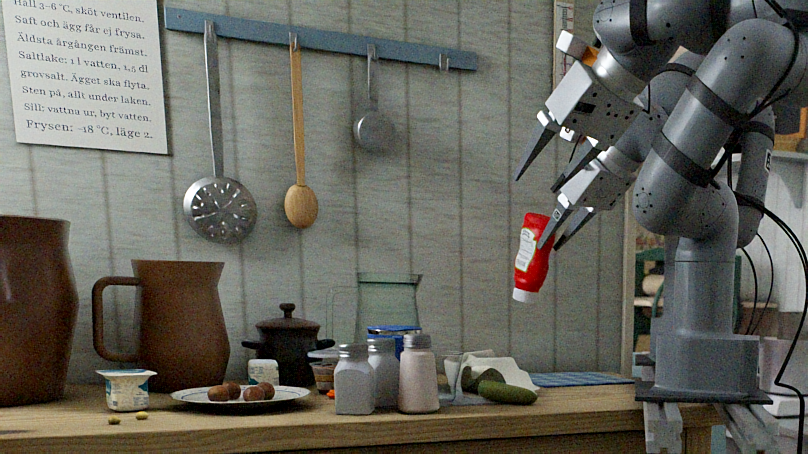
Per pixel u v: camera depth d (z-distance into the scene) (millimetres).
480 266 1708
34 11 1323
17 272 1158
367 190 1588
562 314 1803
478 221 1689
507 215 1713
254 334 1548
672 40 1183
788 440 3080
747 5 1063
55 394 1255
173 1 1403
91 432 1038
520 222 1727
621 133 1303
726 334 1188
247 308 1535
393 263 1632
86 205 1401
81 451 1030
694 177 1041
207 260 1493
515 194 1712
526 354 1784
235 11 1444
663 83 1463
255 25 1452
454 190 1658
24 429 1043
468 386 1440
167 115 1428
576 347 1831
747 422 1007
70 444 1023
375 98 1545
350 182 1573
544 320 1788
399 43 1557
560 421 1301
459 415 1240
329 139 1544
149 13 1388
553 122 1234
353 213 1585
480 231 1695
